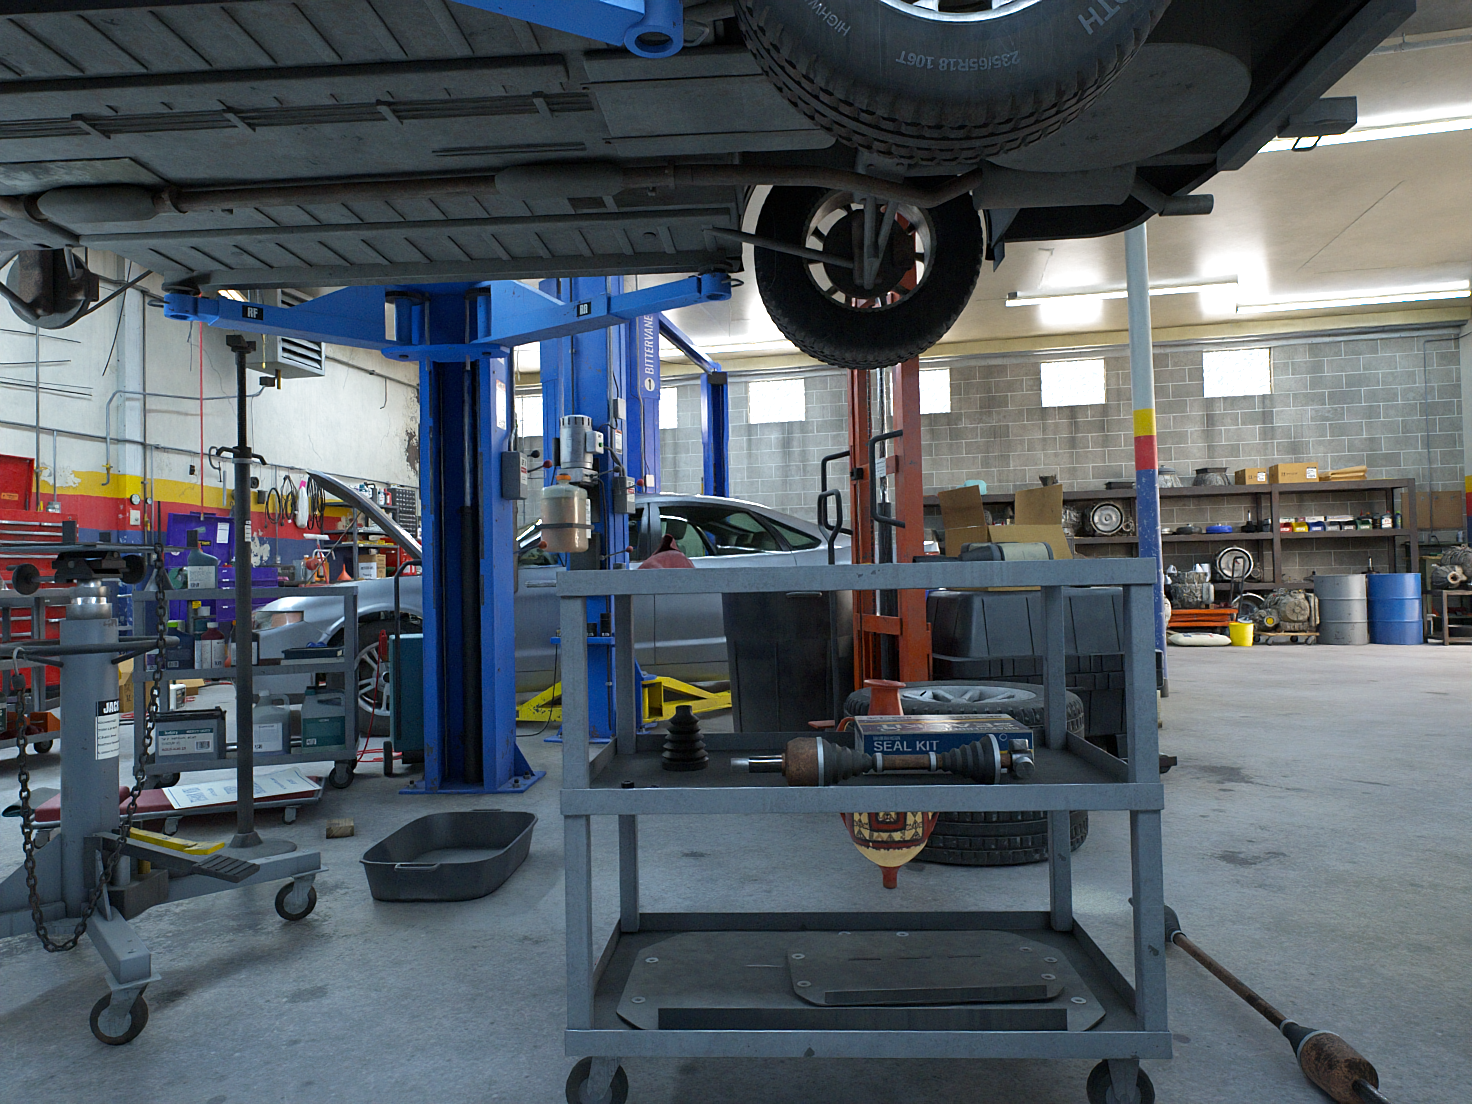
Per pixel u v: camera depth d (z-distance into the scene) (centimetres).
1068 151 259.0
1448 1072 161.7
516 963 216.5
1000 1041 144.1
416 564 435.2
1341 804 342.8
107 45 192.0
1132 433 1268.7
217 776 438.7
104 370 838.4
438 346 376.8
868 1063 168.9
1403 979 198.1
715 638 607.3
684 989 166.6
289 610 530.0
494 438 398.4
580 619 149.5
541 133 235.4
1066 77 147.0
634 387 909.8
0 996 205.0
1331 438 1217.2
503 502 409.1
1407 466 1198.0
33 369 781.8
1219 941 220.3
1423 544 1178.3
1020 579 145.6
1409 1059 166.2
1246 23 219.3
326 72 202.3
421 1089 163.5
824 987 163.4
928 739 170.4
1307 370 1224.7
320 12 183.7
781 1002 160.7
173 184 260.4
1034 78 146.7
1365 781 378.0
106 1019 180.5
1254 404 1237.4
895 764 158.8
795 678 450.4
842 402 1352.8
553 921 242.7
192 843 222.1
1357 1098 150.3
